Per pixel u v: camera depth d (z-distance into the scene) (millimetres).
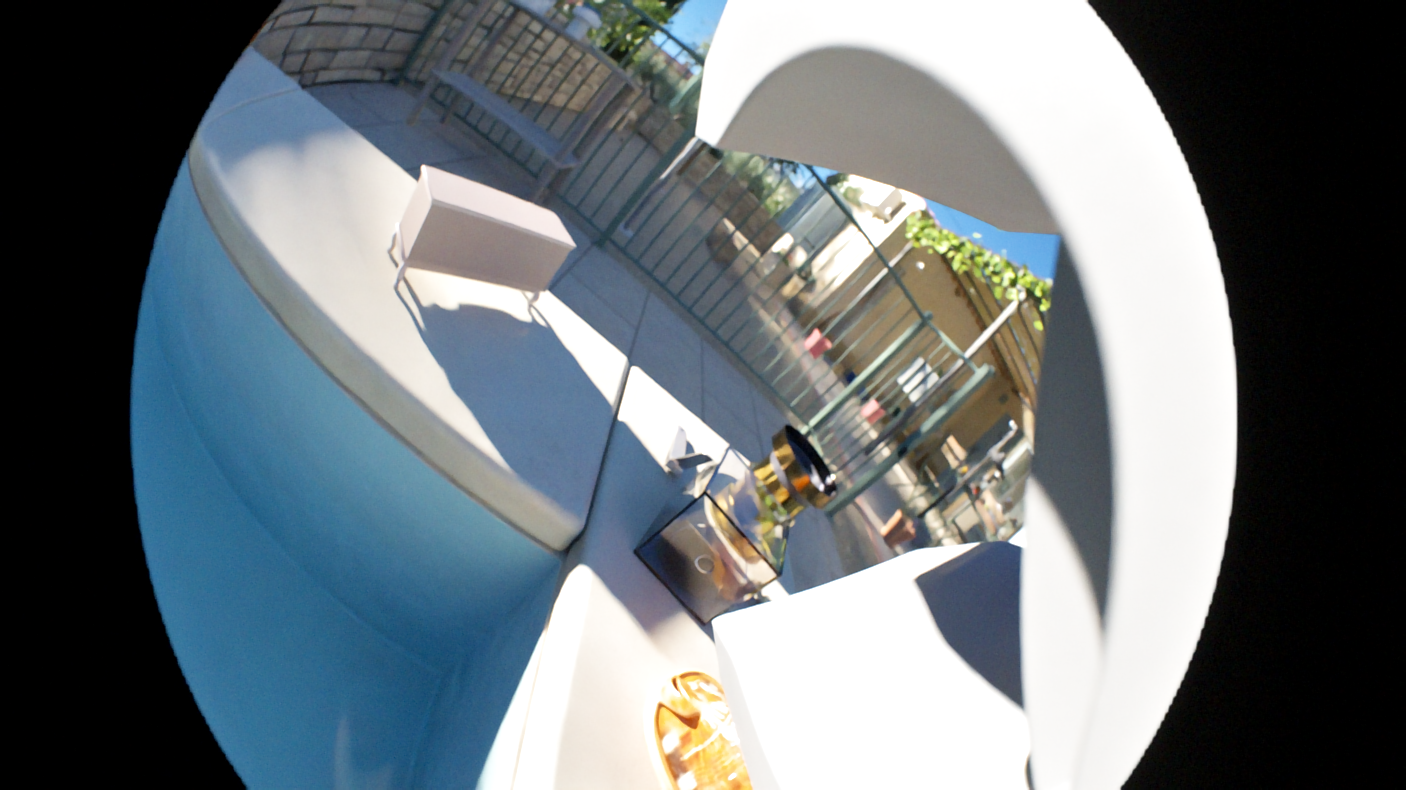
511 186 1975
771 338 4261
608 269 2194
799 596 86
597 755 183
